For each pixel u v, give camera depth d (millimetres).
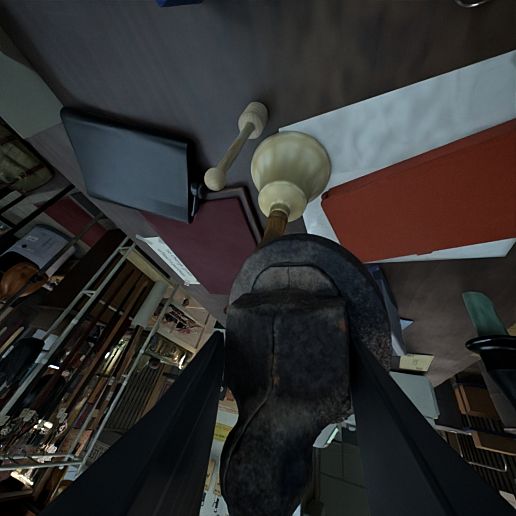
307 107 171
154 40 159
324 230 269
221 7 139
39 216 2152
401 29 130
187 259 373
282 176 174
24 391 1109
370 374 52
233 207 255
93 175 240
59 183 1332
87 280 1599
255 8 136
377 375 52
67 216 2033
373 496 50
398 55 139
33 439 1134
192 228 303
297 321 61
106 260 1707
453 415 2568
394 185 190
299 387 57
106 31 161
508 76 135
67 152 260
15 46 181
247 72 162
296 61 151
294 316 61
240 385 63
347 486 1564
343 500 1527
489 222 198
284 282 79
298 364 59
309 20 135
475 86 142
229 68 162
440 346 457
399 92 152
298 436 51
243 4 136
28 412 1114
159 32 155
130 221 343
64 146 254
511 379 219
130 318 1765
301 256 77
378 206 210
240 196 246
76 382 2769
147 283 1855
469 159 162
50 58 183
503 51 128
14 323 2615
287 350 60
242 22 142
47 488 2408
